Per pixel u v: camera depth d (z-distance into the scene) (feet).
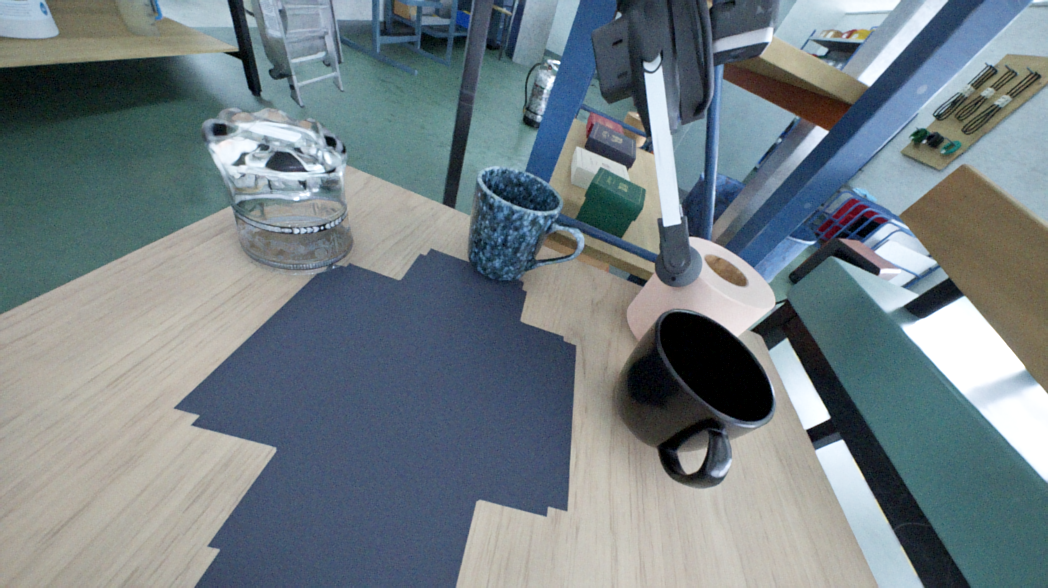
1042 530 0.918
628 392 0.793
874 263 6.670
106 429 0.543
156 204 3.283
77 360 0.592
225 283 0.789
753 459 0.975
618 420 0.906
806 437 1.124
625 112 16.251
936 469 1.159
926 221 1.500
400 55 9.756
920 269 9.336
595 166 2.628
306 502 0.565
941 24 1.098
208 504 0.523
